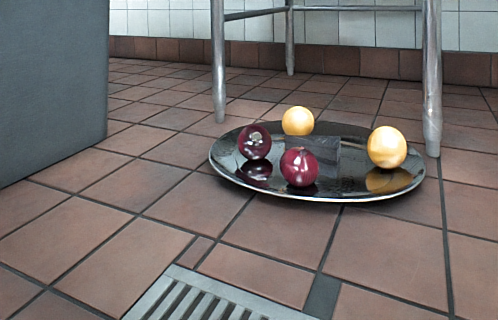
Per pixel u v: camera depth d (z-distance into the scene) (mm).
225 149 811
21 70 709
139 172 739
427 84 772
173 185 688
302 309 418
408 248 509
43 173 744
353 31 1504
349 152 803
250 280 458
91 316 411
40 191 676
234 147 830
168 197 647
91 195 658
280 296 434
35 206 628
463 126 956
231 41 1749
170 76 1580
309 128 854
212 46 998
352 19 1504
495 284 445
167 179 709
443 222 569
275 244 522
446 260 490
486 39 1304
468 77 1326
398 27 1429
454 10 1344
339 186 667
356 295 433
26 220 589
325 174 707
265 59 1672
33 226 574
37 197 656
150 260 496
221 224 569
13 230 567
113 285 455
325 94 1261
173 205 622
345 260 489
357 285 452
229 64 1755
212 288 447
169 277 466
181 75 1594
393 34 1437
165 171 741
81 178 720
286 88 1347
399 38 1428
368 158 775
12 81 694
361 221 570
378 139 717
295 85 1387
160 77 1578
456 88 1304
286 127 861
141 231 556
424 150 814
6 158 688
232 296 434
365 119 1013
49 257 506
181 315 411
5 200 648
